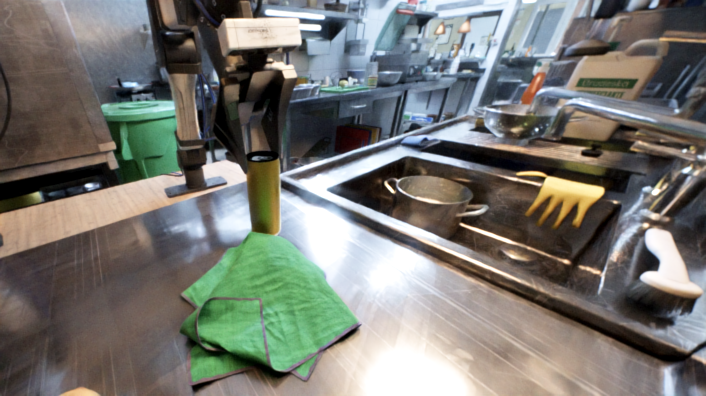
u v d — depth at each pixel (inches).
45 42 28.82
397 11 95.57
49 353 10.86
